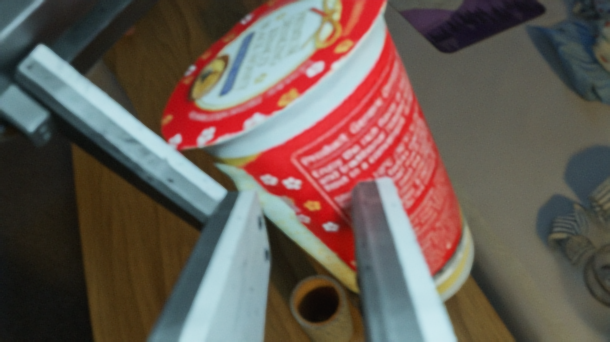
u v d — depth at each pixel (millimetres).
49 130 100
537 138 723
